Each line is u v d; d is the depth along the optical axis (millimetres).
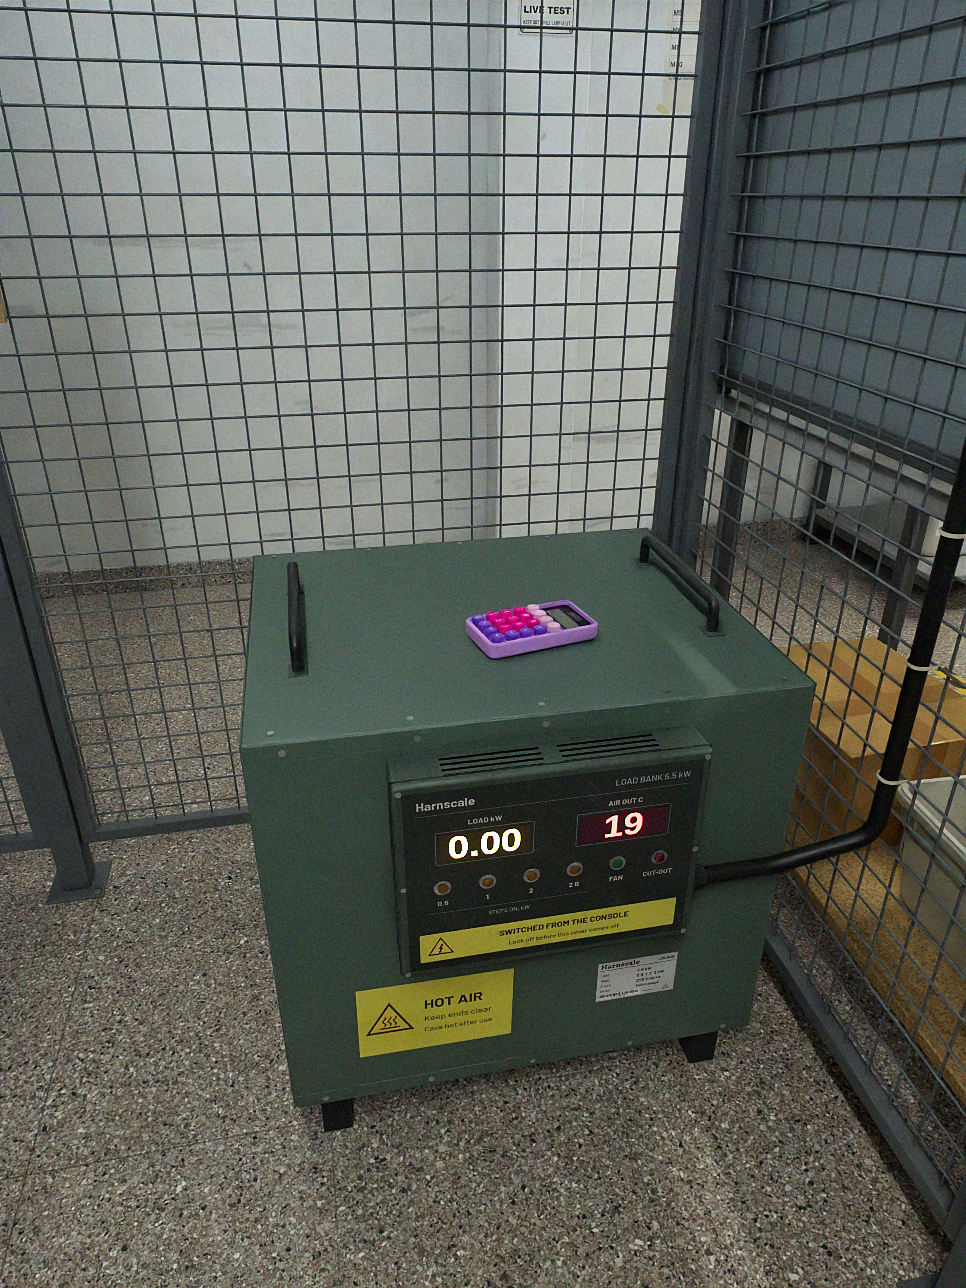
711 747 954
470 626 1086
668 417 1457
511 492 2826
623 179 2608
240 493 2801
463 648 1078
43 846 1588
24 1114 1240
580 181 2449
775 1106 1251
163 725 2146
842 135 1083
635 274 2740
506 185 2416
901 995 1191
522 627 1073
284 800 928
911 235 980
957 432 939
